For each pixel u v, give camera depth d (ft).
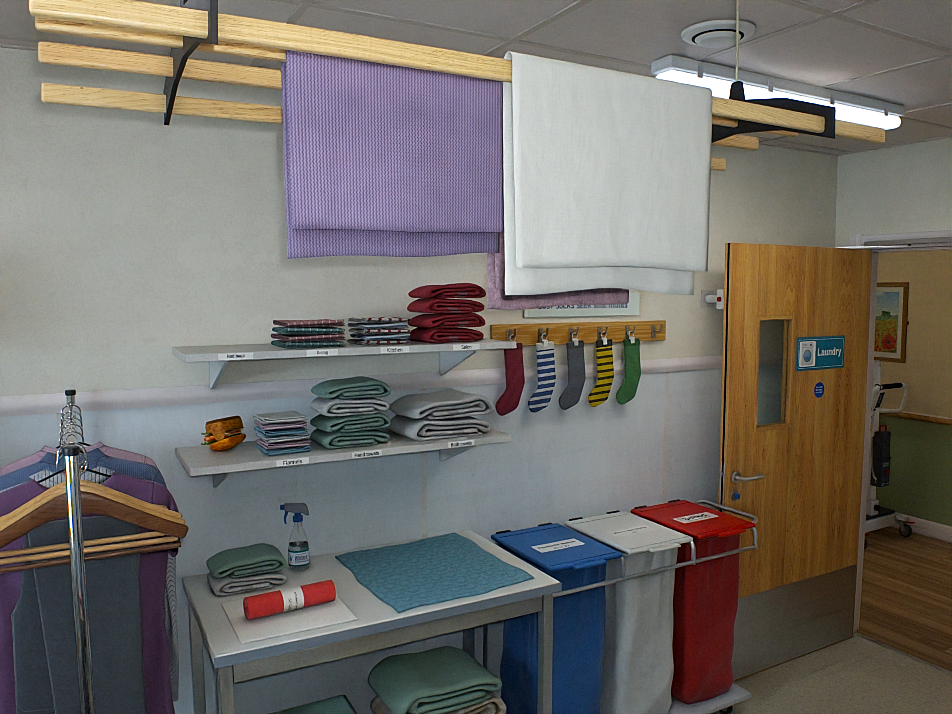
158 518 5.208
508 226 3.432
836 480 12.291
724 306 10.917
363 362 8.955
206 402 8.096
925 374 18.183
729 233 11.687
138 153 7.610
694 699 10.159
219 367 7.519
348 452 7.805
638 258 3.686
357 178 3.648
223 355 7.126
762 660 11.741
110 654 5.779
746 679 11.571
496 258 4.801
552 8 6.214
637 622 9.461
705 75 7.649
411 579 8.009
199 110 3.911
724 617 10.252
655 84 3.670
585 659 9.125
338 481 8.914
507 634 9.541
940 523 17.969
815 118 4.274
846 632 12.761
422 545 9.089
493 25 6.625
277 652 6.538
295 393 8.546
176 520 5.413
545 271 3.556
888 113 9.154
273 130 8.247
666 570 9.664
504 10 6.262
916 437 18.444
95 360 7.563
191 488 8.110
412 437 8.353
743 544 11.314
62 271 7.359
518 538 9.608
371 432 8.135
